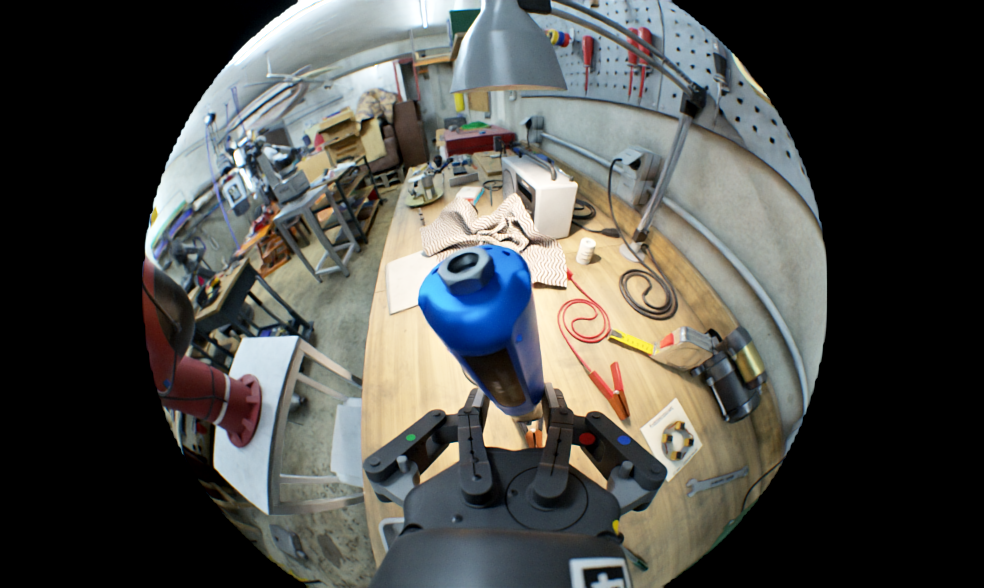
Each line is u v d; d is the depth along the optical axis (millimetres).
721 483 111
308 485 695
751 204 160
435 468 222
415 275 453
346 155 2193
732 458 131
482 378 83
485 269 65
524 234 482
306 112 3550
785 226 100
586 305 373
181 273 1130
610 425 88
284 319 1566
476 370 77
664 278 392
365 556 461
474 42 119
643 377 271
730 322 235
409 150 3170
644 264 417
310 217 1313
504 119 1241
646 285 389
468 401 135
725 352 197
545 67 129
